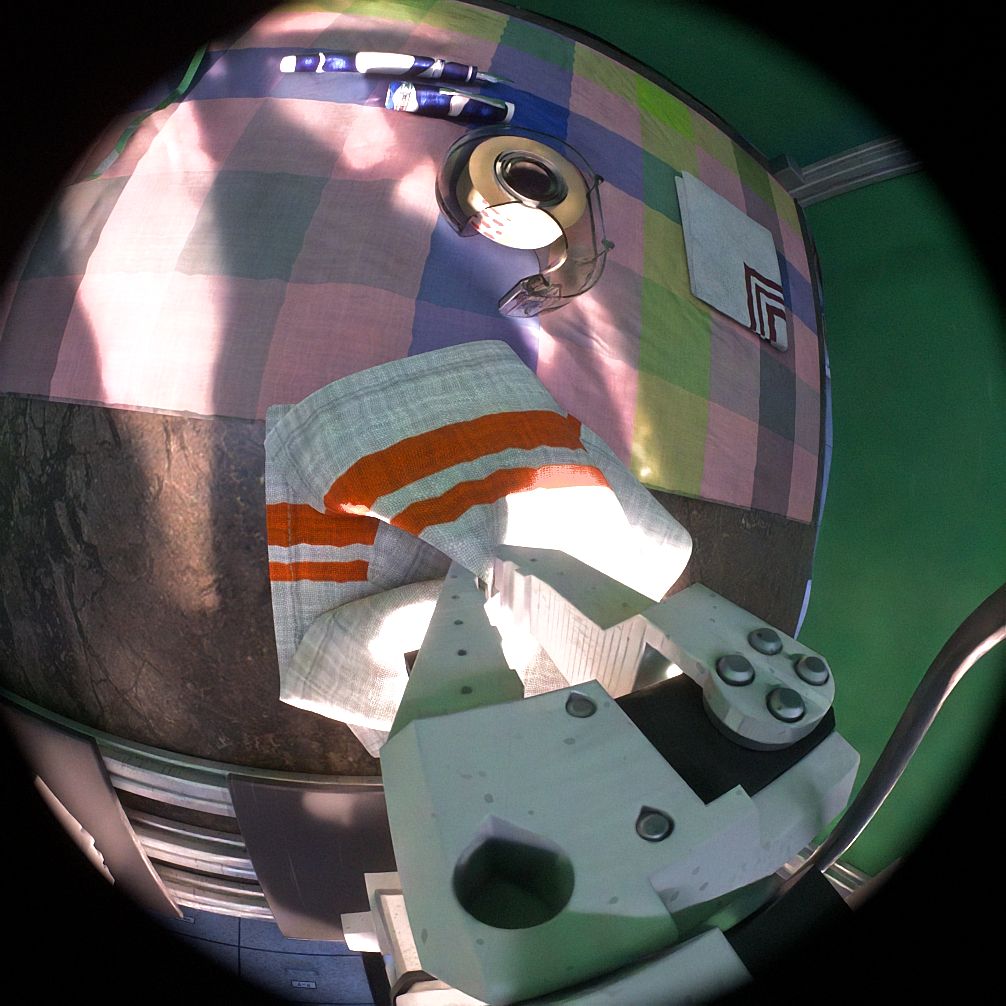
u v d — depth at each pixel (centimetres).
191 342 11.6
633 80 17.8
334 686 12.7
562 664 9.2
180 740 12.2
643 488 17.4
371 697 12.7
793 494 25.3
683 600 6.6
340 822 12.6
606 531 14.4
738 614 6.1
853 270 23.7
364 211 13.1
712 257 20.1
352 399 12.5
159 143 8.7
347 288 13.2
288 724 14.2
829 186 21.8
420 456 11.3
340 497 11.4
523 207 13.6
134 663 11.4
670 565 17.0
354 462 11.3
